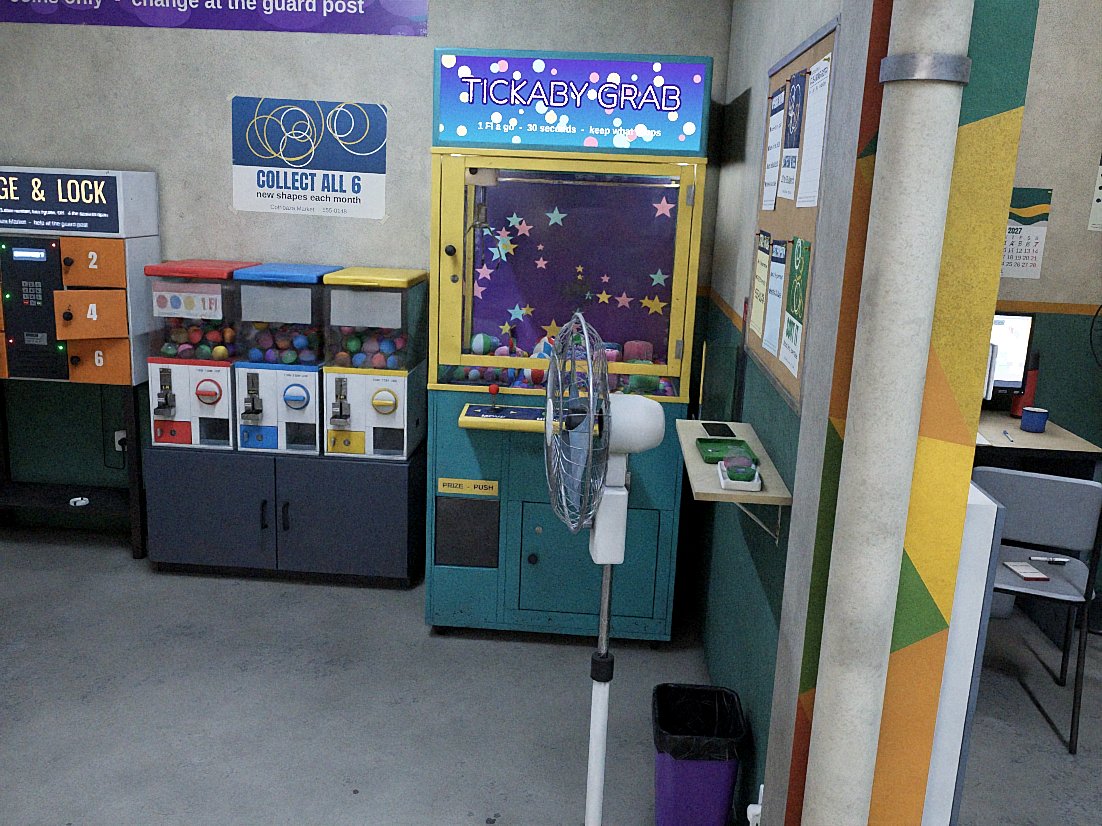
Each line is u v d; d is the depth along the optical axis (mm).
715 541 3276
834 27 1785
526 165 3051
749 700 2408
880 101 1370
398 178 3902
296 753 2709
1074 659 3474
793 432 2041
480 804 2520
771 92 2527
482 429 3246
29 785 2520
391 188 3912
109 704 2916
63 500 4077
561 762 2719
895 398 1343
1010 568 3035
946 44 1240
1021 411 3784
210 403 3706
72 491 4195
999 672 3353
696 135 2994
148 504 3775
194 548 3803
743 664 2534
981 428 3614
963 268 1413
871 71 1363
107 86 3899
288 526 3753
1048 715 3083
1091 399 3907
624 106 2990
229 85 3866
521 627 3393
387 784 2587
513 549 3332
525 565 3342
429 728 2861
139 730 2788
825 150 1801
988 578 2157
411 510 3771
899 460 1364
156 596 3670
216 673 3124
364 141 3878
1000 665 3405
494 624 3398
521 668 3240
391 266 3981
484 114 3023
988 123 1367
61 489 4215
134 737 2752
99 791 2507
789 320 2092
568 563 3330
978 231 1400
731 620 2797
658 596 3334
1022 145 3717
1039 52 3641
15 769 2584
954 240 1405
